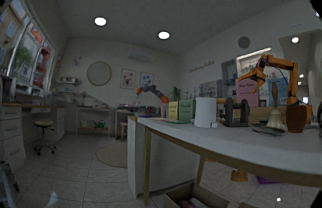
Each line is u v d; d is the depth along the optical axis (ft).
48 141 4.890
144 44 10.996
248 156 0.402
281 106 1.043
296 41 2.824
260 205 1.237
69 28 6.604
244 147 0.436
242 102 1.218
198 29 7.783
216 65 8.189
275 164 0.254
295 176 0.173
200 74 10.005
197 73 10.391
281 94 1.123
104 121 9.050
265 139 0.451
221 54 7.659
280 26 2.645
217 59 8.084
